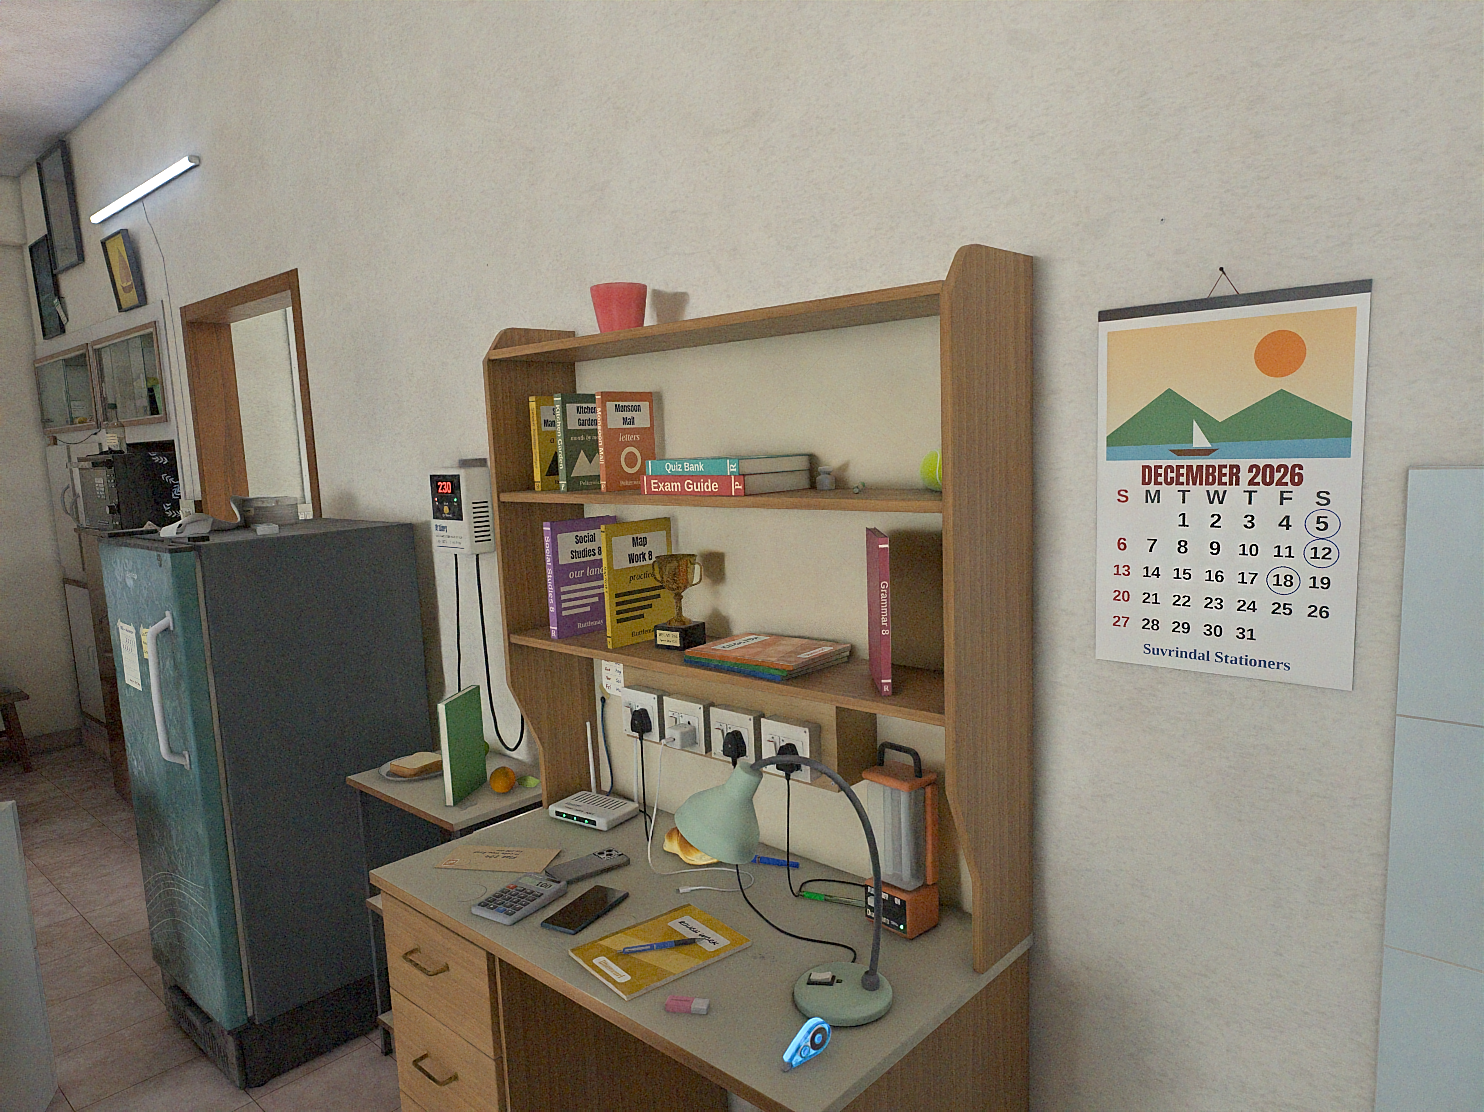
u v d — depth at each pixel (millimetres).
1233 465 1295
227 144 3292
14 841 2363
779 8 1698
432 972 1747
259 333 4015
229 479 3883
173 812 2454
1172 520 1357
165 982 2755
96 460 4053
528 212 2243
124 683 2601
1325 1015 1309
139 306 4055
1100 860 1498
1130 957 1485
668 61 1890
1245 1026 1382
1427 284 1133
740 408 1855
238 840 2375
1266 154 1226
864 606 1717
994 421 1382
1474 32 1076
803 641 1769
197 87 3398
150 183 3703
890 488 1649
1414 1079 1240
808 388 1739
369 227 2732
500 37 2230
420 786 2376
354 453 2962
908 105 1554
